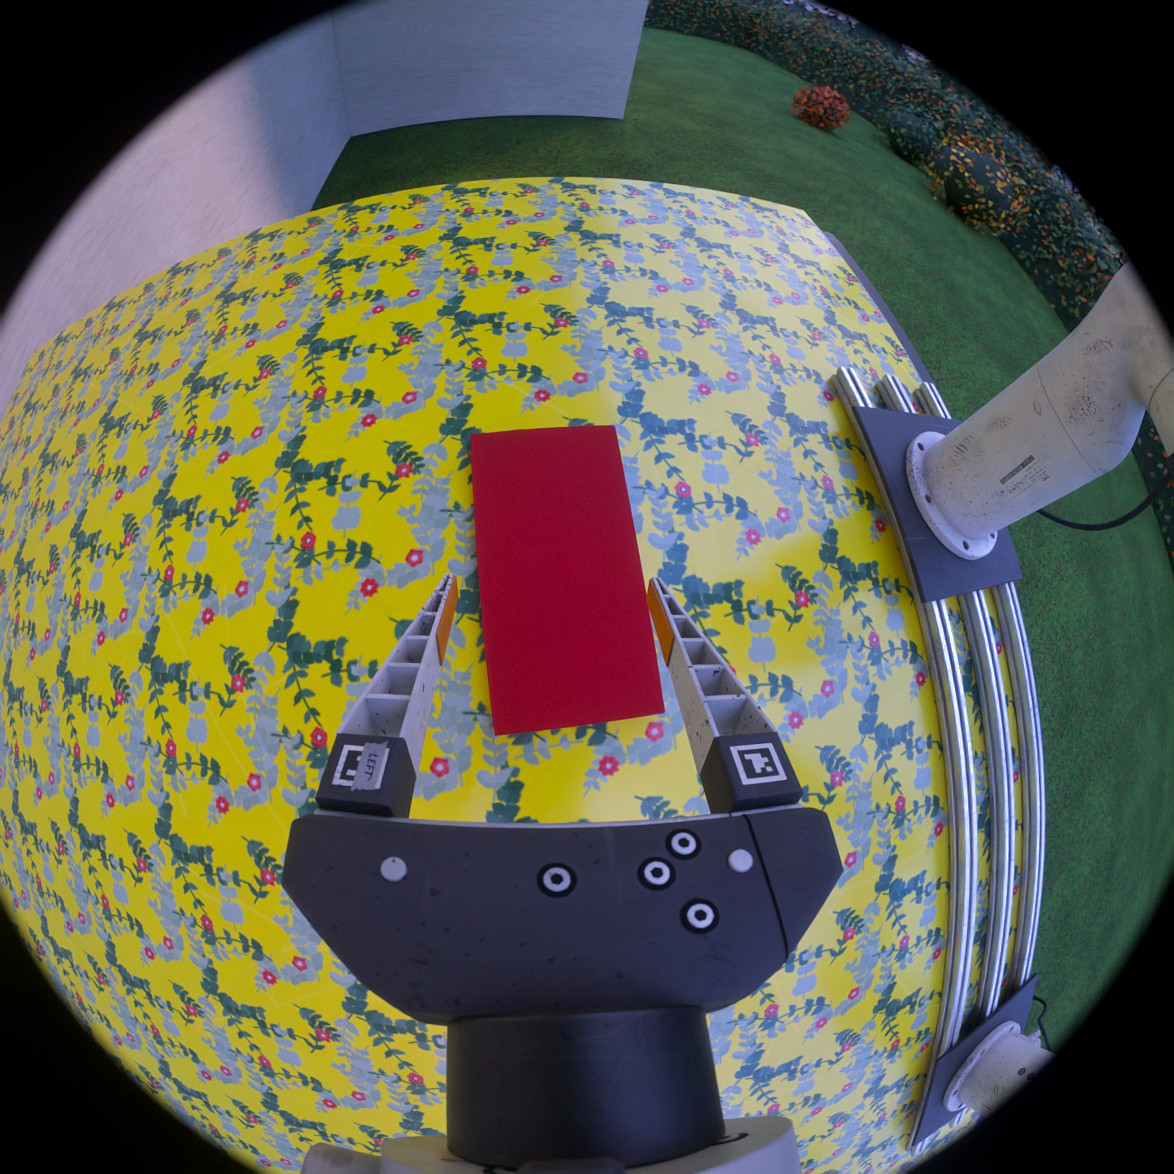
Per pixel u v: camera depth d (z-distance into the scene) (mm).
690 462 336
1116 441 148
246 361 320
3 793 186
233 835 237
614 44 1394
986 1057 192
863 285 450
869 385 390
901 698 313
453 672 283
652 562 314
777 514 335
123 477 281
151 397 302
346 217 381
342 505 299
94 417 290
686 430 343
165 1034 169
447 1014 62
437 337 341
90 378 299
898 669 318
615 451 320
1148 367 97
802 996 250
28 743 210
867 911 270
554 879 87
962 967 242
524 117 1935
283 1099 176
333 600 284
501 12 1074
